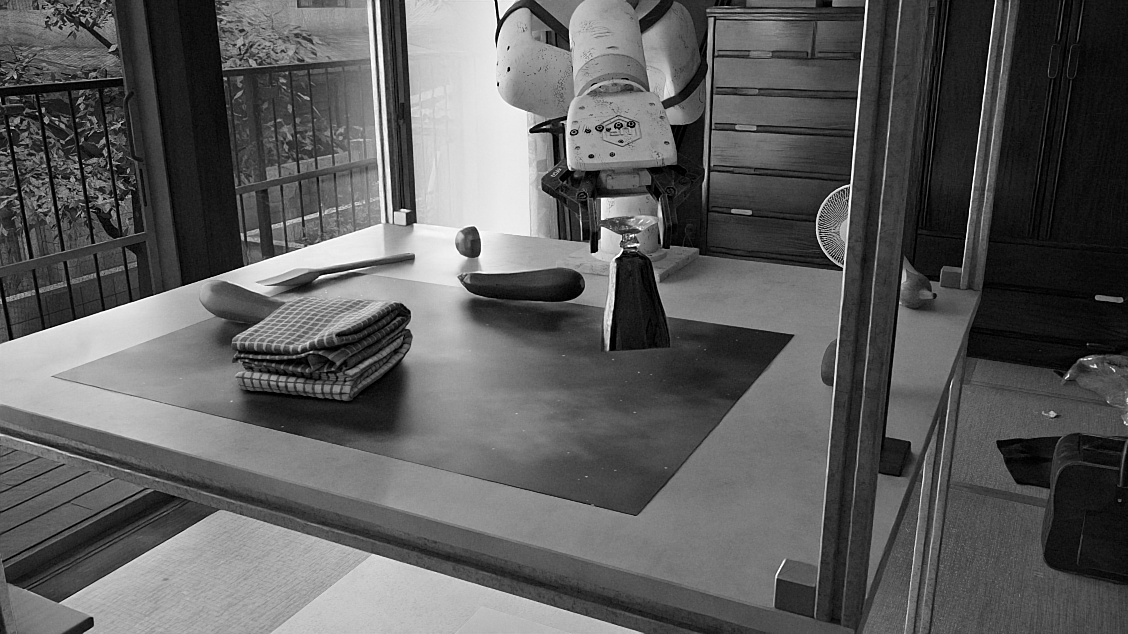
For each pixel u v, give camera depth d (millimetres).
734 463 934
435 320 1356
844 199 3695
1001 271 3729
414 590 1938
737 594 727
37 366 1192
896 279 625
